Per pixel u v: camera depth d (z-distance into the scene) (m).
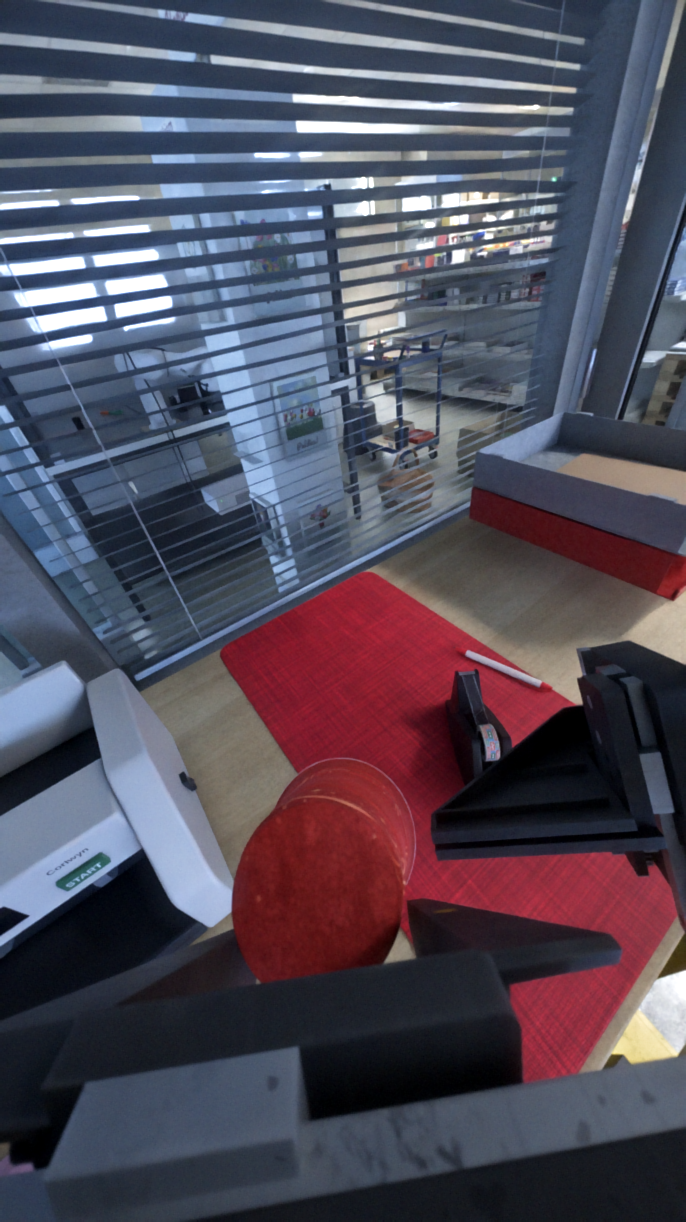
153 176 0.379
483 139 0.538
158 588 2.435
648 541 0.507
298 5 0.376
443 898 0.358
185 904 0.312
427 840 0.396
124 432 1.906
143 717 0.398
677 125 0.644
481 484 0.681
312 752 0.484
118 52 3.236
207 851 0.342
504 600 0.653
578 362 0.874
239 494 2.593
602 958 0.052
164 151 0.379
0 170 0.320
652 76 0.624
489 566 0.728
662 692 0.132
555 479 0.569
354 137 0.452
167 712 0.561
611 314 0.825
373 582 0.730
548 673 0.533
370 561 0.858
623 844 0.138
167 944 0.330
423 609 0.657
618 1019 0.292
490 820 0.158
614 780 0.152
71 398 2.505
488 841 0.154
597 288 0.790
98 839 0.304
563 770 0.175
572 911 0.340
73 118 4.201
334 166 0.454
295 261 0.748
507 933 0.063
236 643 0.650
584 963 0.052
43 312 0.382
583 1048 0.282
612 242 0.752
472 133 7.005
